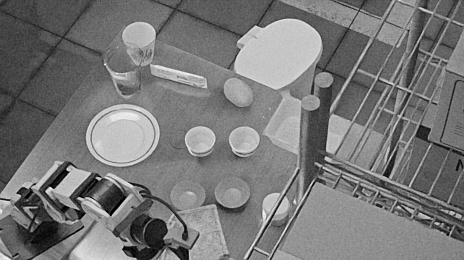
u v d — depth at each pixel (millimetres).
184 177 2448
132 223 1906
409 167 1783
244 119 2534
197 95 2577
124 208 1894
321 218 1216
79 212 2070
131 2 3780
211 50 3650
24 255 2316
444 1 3753
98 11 3761
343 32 3682
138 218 1890
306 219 1215
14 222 2363
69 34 3706
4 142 3459
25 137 3468
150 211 2400
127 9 3763
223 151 2485
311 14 3730
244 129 2465
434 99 1689
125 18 3740
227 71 2615
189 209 2384
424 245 1192
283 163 2463
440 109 1432
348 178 1477
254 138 2472
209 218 2381
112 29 3713
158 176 2451
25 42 3691
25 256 2315
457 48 1373
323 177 1510
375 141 2491
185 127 2525
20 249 2325
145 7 3766
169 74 2577
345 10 3737
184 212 2371
